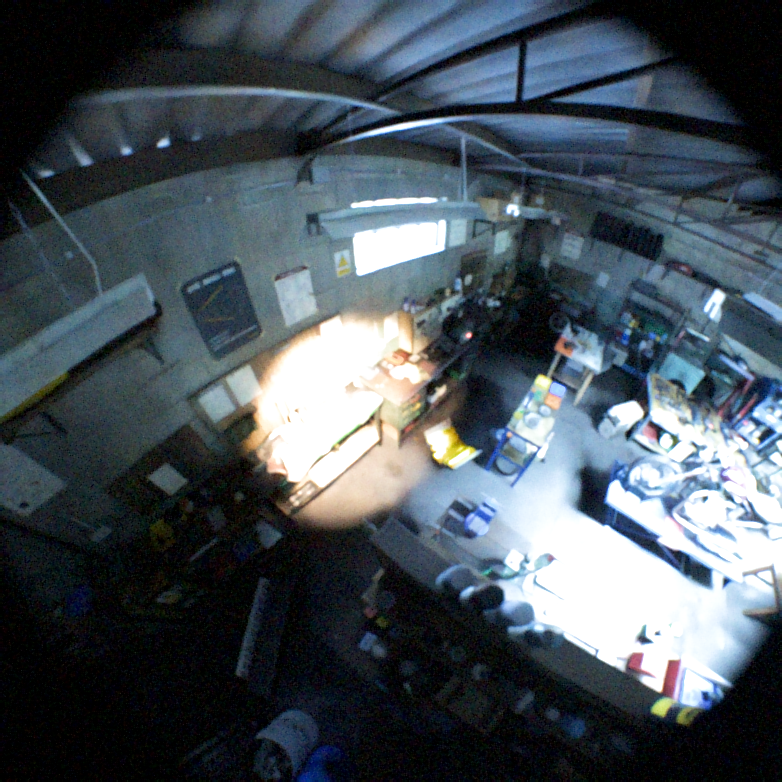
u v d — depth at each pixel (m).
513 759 0.487
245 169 1.004
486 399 3.690
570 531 2.200
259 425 2.044
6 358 0.204
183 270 1.069
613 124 0.352
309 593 1.900
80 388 0.796
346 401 2.539
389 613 0.776
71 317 0.307
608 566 1.824
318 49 0.434
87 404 0.853
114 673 0.869
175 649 1.234
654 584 1.526
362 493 2.698
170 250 0.951
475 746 0.581
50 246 0.455
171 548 1.355
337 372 2.522
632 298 3.732
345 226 0.784
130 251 0.778
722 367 2.736
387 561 0.761
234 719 0.920
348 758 0.816
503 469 2.844
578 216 3.639
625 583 1.640
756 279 1.708
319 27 0.336
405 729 1.012
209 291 1.258
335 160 1.364
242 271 1.370
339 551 2.227
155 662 1.083
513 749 0.520
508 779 0.410
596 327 4.369
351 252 1.951
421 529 2.393
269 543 2.065
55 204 0.406
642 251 2.839
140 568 1.144
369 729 1.010
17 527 0.524
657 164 1.321
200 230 1.026
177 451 1.479
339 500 2.634
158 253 0.905
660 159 0.942
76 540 0.878
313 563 2.122
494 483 2.726
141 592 1.020
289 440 2.065
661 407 2.467
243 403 1.823
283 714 1.004
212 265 1.195
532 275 5.040
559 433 3.175
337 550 2.233
